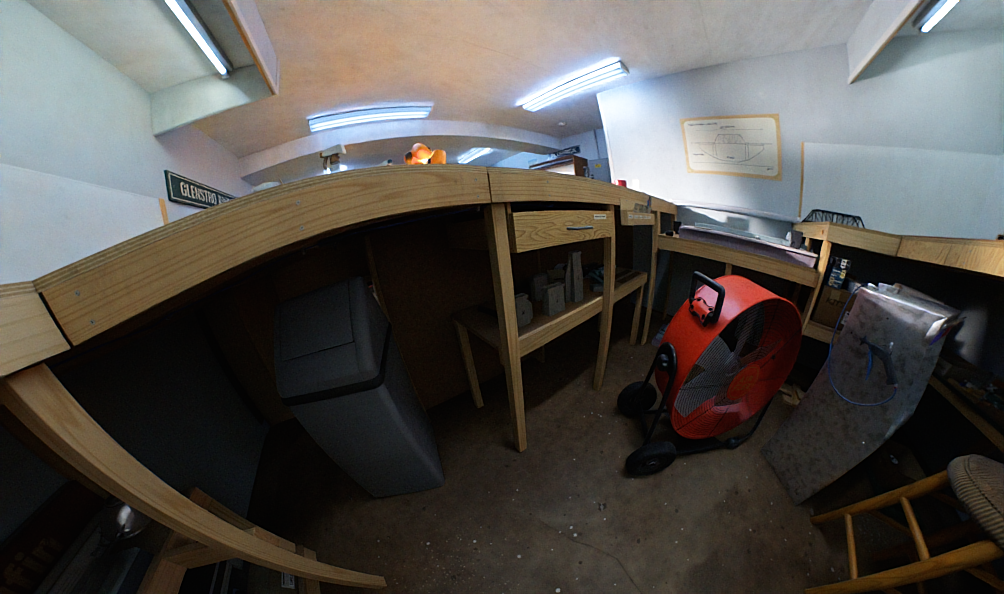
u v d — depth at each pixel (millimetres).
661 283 1742
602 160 2457
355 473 553
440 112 1685
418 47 653
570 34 605
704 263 1309
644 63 720
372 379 472
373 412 502
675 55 522
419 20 437
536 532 520
